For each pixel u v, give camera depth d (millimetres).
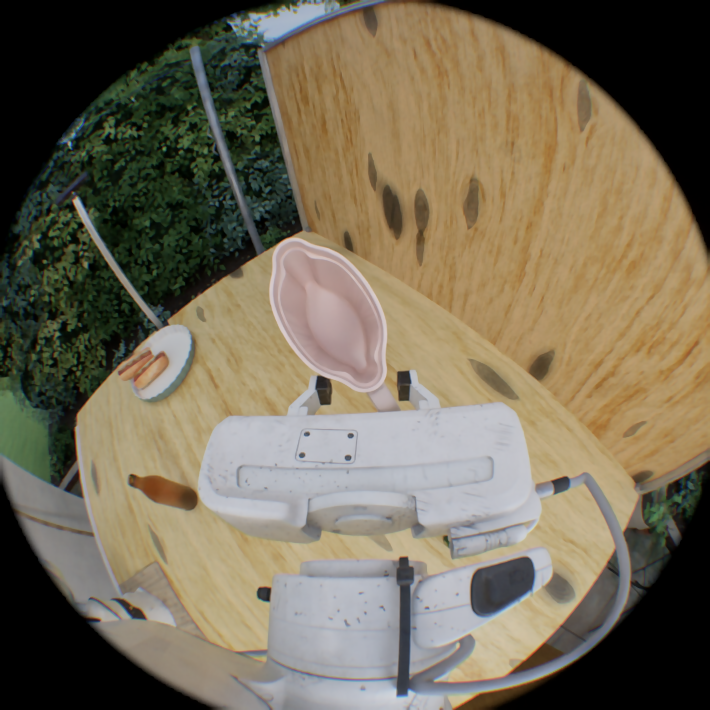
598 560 293
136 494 515
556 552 349
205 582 396
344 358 270
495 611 61
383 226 688
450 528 119
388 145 464
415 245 645
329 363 228
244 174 1818
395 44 213
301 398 193
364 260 871
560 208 287
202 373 703
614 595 472
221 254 2380
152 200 1404
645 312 237
